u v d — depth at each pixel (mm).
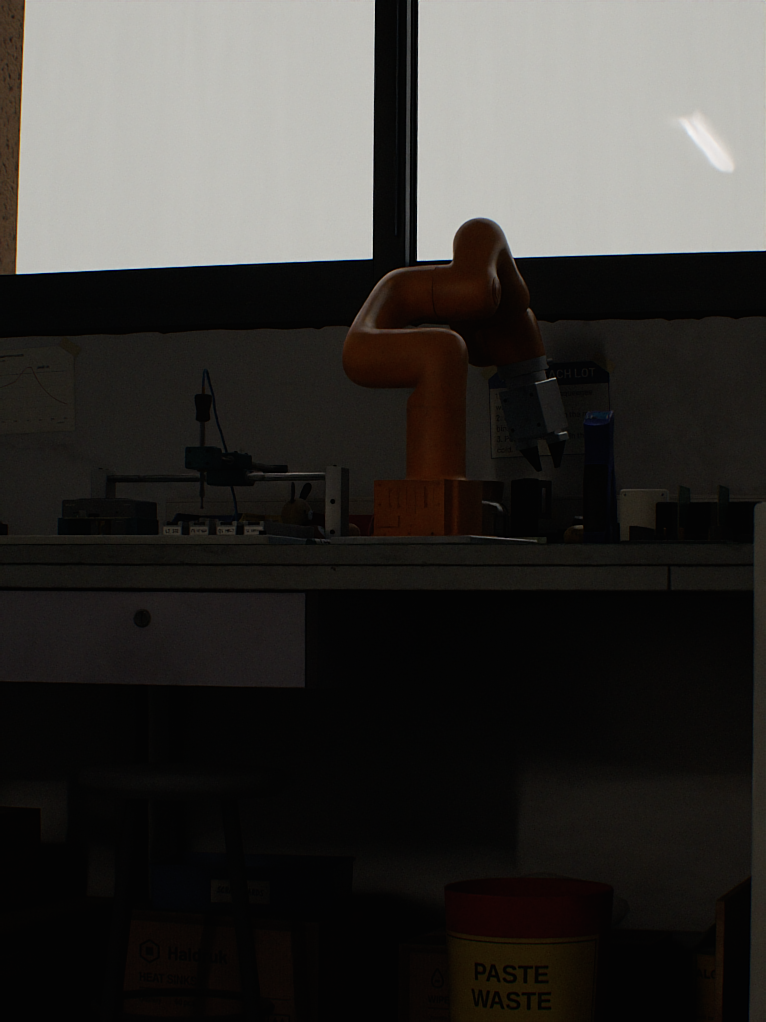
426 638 3850
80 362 4044
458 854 3819
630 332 3778
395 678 3418
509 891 3274
